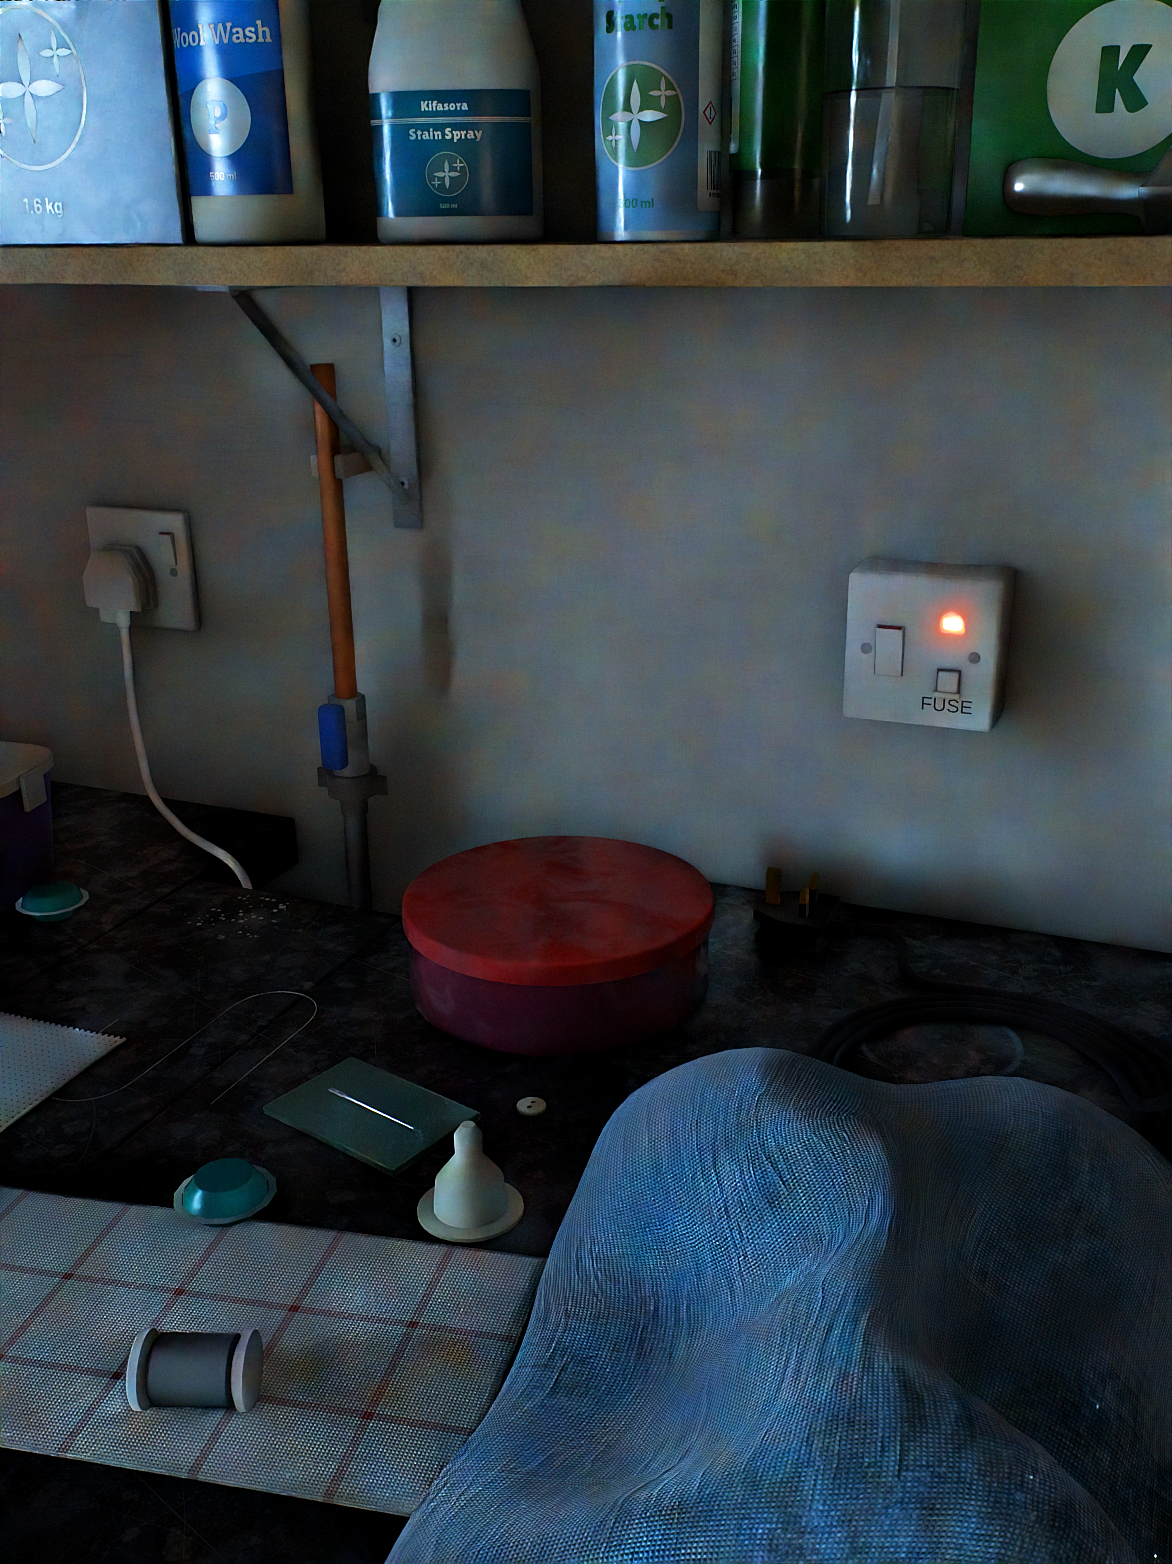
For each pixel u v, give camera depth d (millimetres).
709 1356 487
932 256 614
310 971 883
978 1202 519
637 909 821
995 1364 478
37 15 807
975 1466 370
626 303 895
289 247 725
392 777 1072
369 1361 574
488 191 741
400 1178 688
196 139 763
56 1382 567
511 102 729
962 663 841
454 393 957
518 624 993
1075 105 687
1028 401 825
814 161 739
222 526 1059
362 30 904
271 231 762
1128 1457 470
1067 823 893
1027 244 599
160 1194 680
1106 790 878
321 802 1104
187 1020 830
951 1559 359
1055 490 835
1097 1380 482
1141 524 823
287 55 738
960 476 852
